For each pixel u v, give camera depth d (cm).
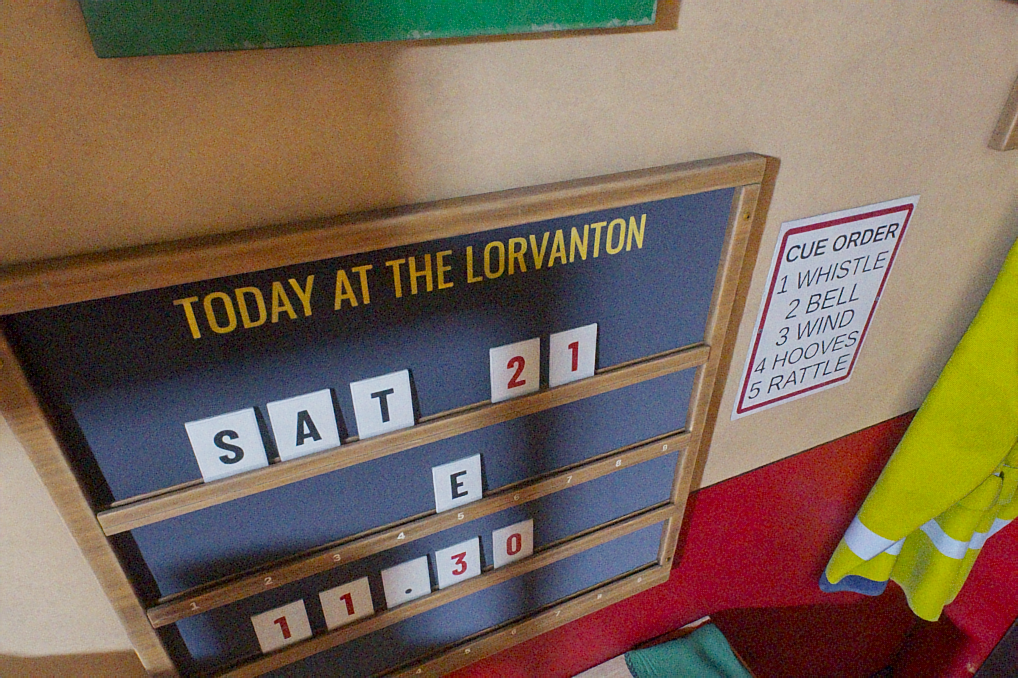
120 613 52.3
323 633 64.4
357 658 70.2
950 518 100.5
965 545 99.9
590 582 82.3
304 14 36.0
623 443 70.0
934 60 61.2
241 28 35.1
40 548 48.9
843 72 57.3
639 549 83.1
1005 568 135.3
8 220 37.1
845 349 80.7
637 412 68.2
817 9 52.7
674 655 97.6
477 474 62.1
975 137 69.8
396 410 53.8
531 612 79.7
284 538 56.8
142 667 59.7
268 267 42.5
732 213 58.3
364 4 37.0
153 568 52.6
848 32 55.2
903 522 99.2
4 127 34.9
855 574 113.0
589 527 75.7
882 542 102.6
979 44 62.6
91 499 46.4
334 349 48.9
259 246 41.5
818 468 95.0
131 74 36.0
